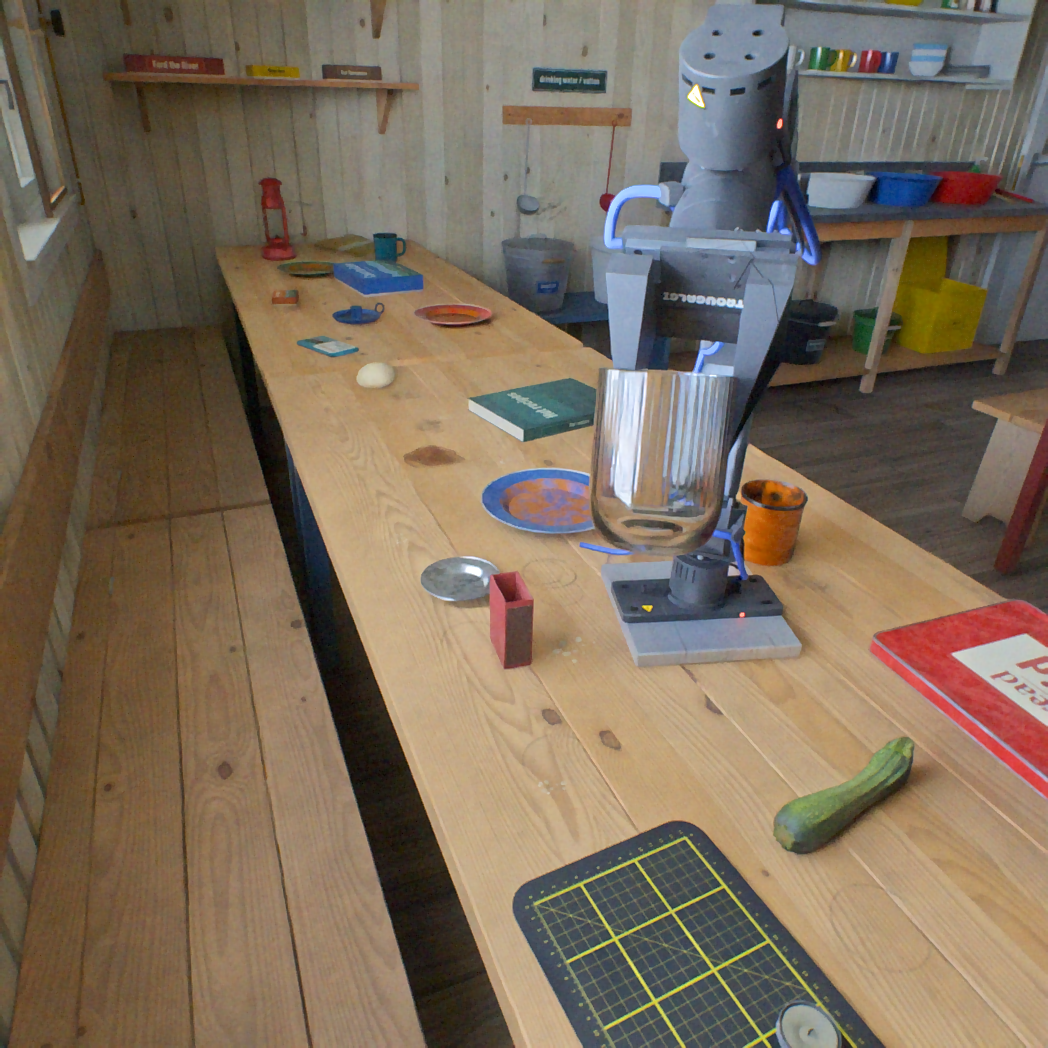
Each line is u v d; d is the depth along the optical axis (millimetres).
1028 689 681
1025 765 604
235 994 828
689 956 560
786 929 580
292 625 1397
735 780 710
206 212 2996
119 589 1482
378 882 949
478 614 926
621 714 782
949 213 3616
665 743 749
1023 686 684
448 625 905
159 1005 816
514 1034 536
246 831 1009
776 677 839
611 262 469
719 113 449
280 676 1276
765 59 432
